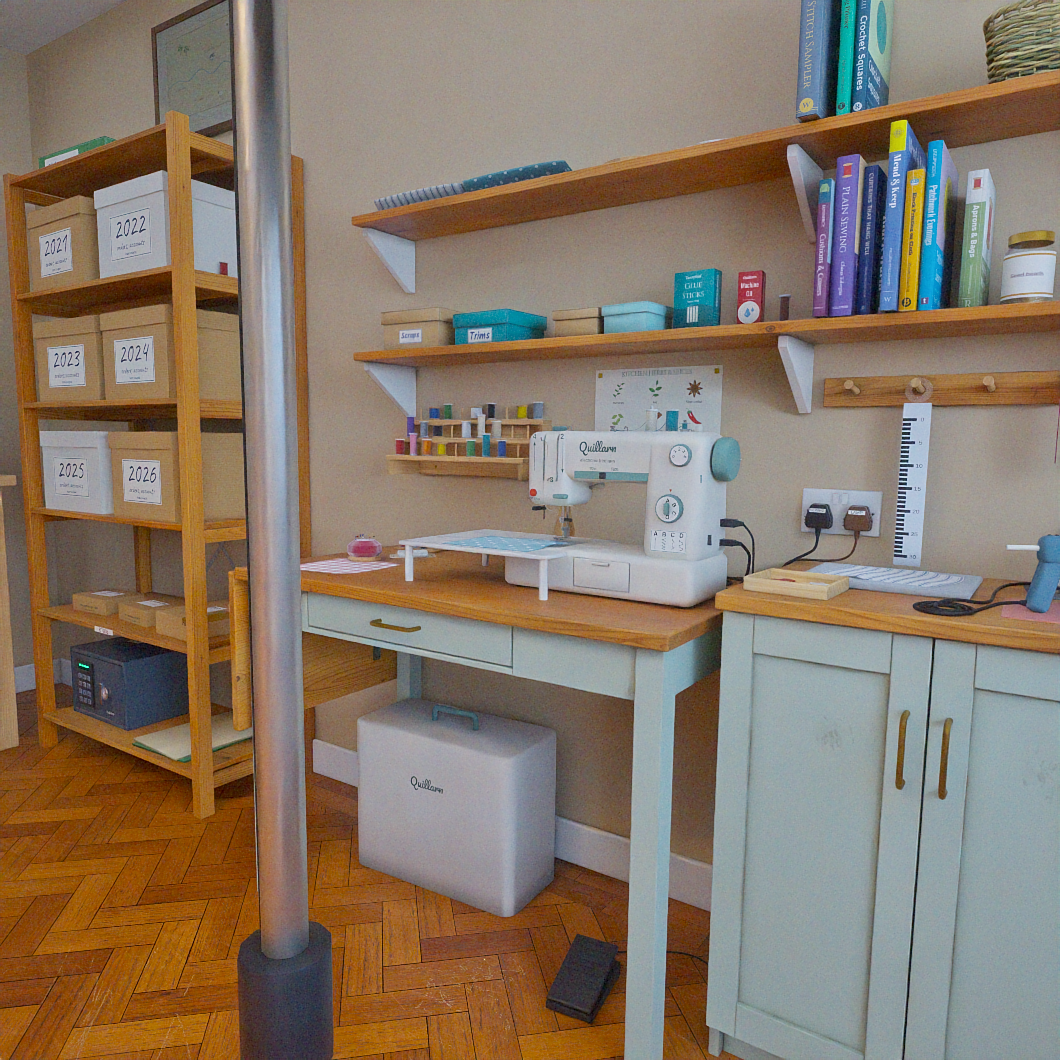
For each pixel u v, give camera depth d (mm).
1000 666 1047
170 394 2124
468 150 1970
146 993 1496
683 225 1681
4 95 3043
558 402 1892
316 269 2307
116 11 2735
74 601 2605
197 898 1807
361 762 1924
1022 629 1016
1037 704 1035
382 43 2092
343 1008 1463
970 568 1440
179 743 2369
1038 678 1024
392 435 2200
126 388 2237
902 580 1295
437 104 2010
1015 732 1051
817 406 1563
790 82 1535
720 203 1633
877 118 1273
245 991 319
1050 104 1208
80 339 2353
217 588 2717
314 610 1645
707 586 1388
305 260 2329
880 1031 1178
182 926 1703
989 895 1087
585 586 1445
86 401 2312
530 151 1872
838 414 1542
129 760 2574
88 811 2220
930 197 1241
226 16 2396
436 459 1956
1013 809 1061
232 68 342
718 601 1238
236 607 1761
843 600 1190
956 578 1322
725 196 1626
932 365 1444
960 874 1105
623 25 1714
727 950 1304
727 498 1682
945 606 1147
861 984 1195
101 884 1859
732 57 1592
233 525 2232
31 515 2572
